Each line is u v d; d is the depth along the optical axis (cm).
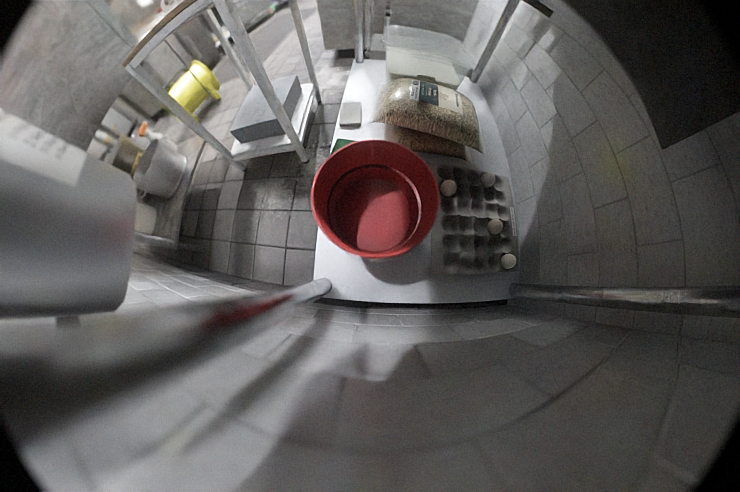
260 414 7.9
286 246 70.5
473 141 37.5
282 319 16.7
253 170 75.5
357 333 31.1
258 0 76.0
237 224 71.6
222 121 82.2
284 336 24.7
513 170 51.7
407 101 35.4
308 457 5.2
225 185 74.6
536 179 40.2
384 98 38.6
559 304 28.8
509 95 43.1
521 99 37.6
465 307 52.6
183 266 61.1
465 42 58.2
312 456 5.4
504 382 12.1
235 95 86.6
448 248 44.7
